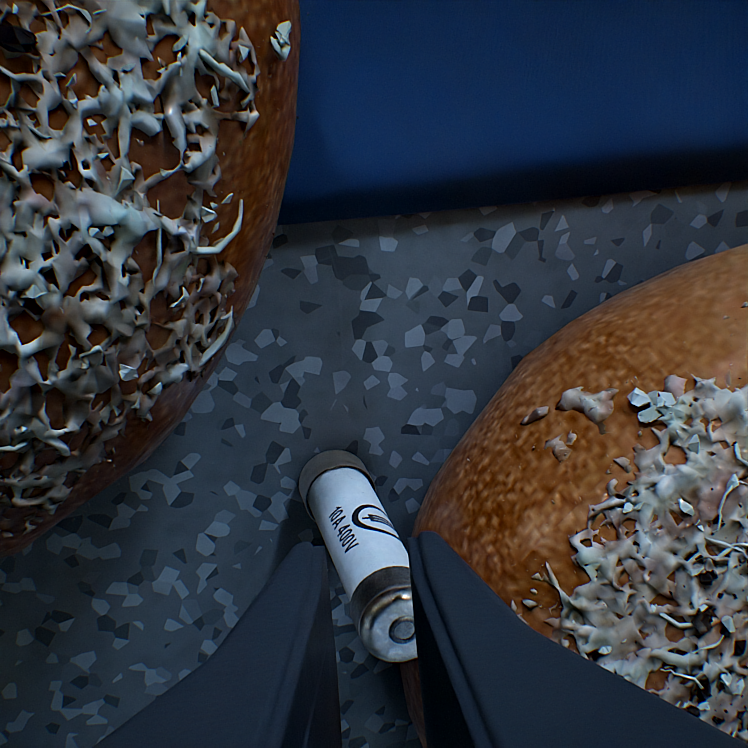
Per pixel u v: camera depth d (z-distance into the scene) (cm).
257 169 11.2
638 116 15.2
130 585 16.0
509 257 15.7
